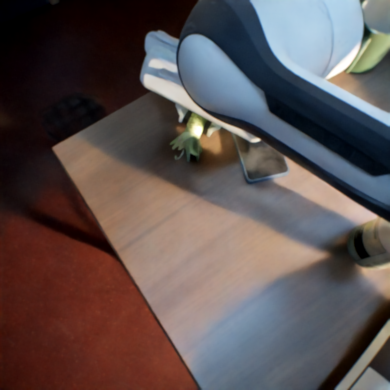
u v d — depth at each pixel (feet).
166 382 3.646
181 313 1.584
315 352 1.543
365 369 1.382
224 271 1.649
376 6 1.873
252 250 1.685
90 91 4.786
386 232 1.348
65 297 3.900
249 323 1.576
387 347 1.400
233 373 1.508
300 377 1.509
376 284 1.645
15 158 4.436
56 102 4.717
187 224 1.720
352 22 0.976
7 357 3.690
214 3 0.832
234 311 1.592
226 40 0.805
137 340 3.772
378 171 0.707
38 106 4.691
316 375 1.513
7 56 4.945
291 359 1.531
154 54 1.508
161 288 1.618
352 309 1.606
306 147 0.806
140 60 4.973
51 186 4.324
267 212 1.749
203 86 0.900
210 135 1.884
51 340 3.753
